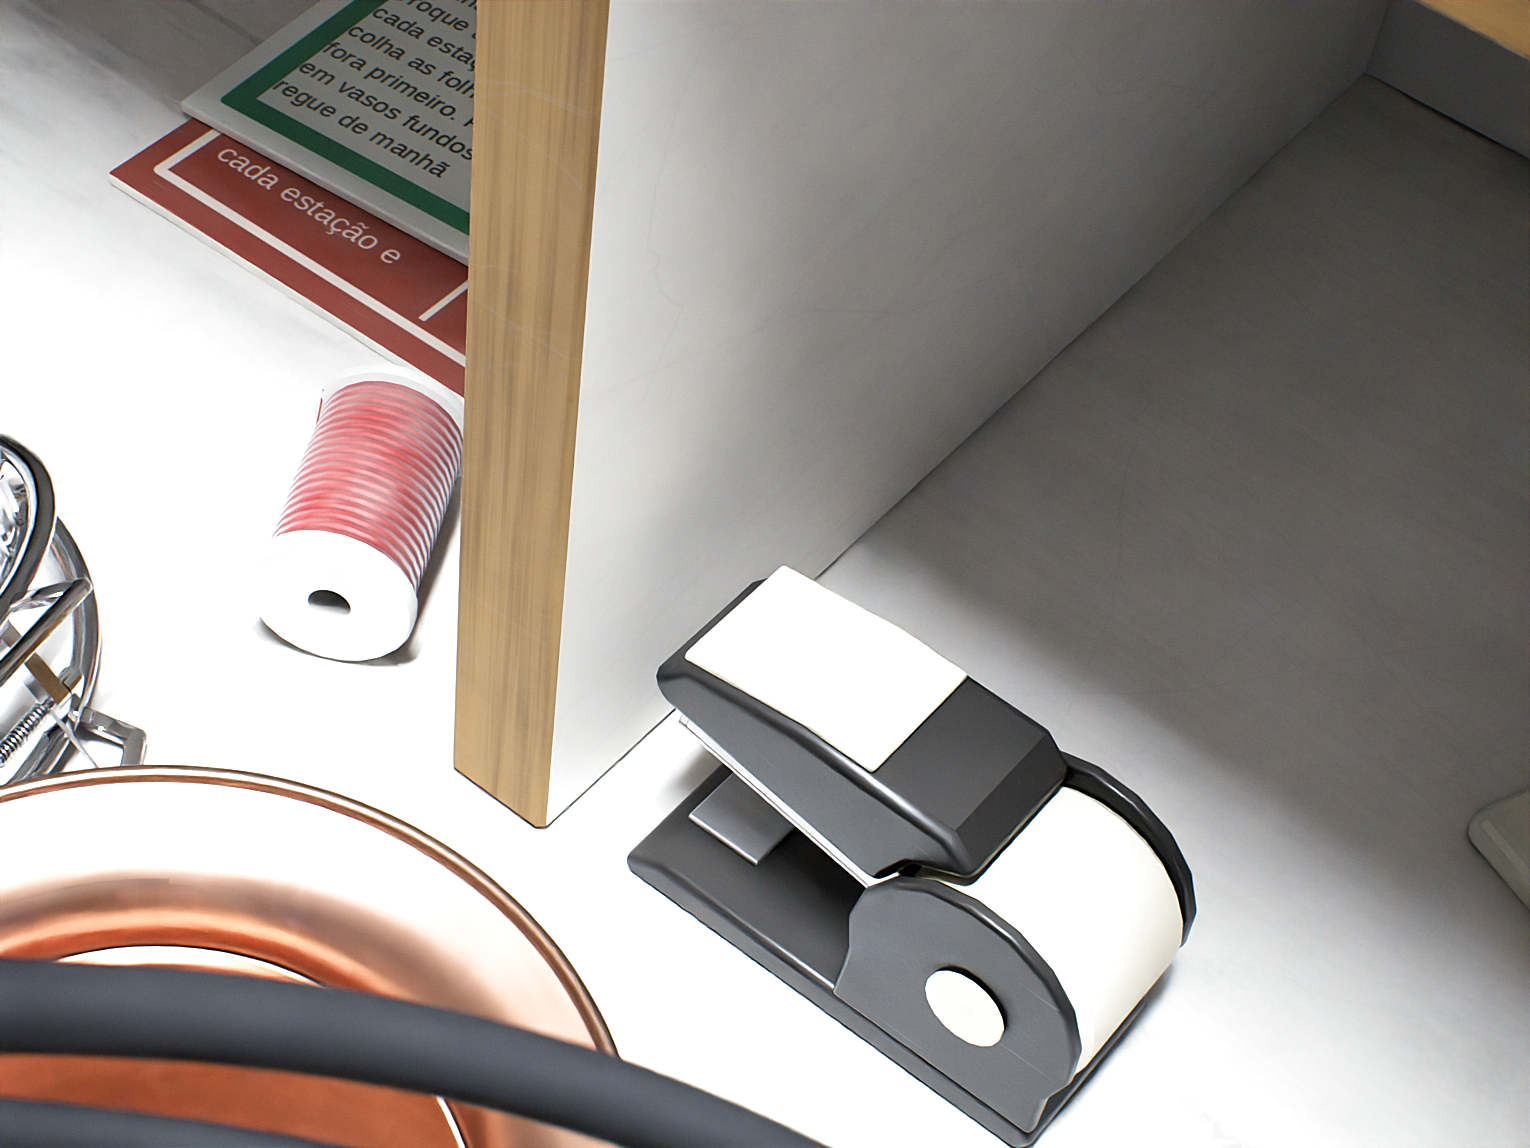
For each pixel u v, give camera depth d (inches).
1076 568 18.69
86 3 21.56
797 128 14.28
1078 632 18.29
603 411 14.18
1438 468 19.76
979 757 14.86
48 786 11.71
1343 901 17.04
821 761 14.80
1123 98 18.20
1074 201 18.50
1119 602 18.52
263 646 17.42
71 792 11.76
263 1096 13.78
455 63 21.24
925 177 16.09
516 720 16.05
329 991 4.56
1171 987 16.46
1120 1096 15.90
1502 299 21.11
